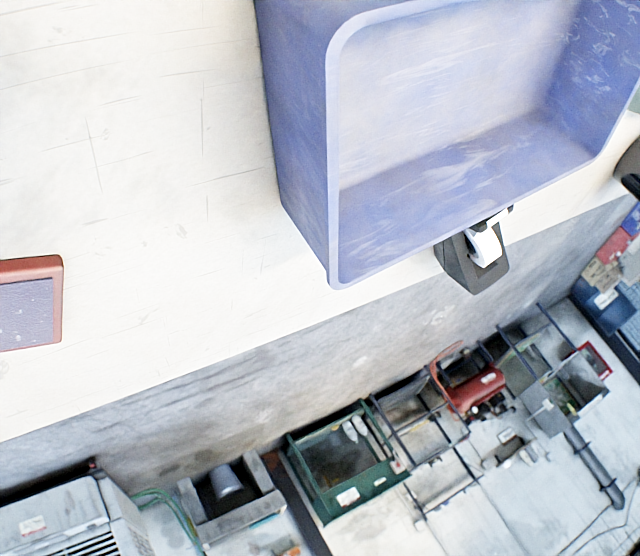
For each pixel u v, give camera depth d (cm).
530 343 562.8
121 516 251.1
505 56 30.5
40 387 33.4
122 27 17.5
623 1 25.7
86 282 27.9
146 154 23.3
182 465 356.6
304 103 19.5
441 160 34.0
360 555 414.5
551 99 36.0
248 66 22.3
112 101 20.0
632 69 27.8
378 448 485.5
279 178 28.6
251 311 40.9
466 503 459.5
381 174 33.3
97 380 36.8
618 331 634.7
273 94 22.5
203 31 19.6
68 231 24.2
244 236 32.6
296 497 427.7
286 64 19.2
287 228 34.4
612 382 580.9
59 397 35.8
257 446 415.8
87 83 18.6
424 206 31.7
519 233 60.7
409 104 29.9
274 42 19.3
